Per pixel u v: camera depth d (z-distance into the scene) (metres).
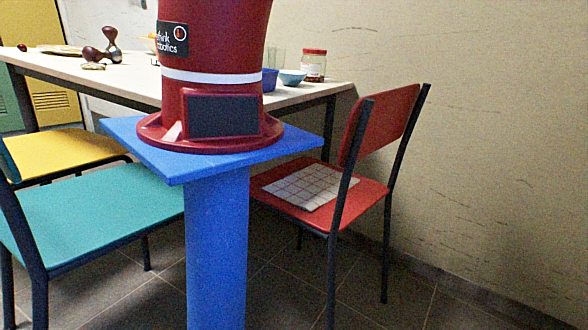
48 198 0.888
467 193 1.189
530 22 0.984
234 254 0.532
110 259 1.337
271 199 0.941
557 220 1.078
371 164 1.360
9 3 2.101
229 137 0.426
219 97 0.404
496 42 1.033
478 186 1.164
